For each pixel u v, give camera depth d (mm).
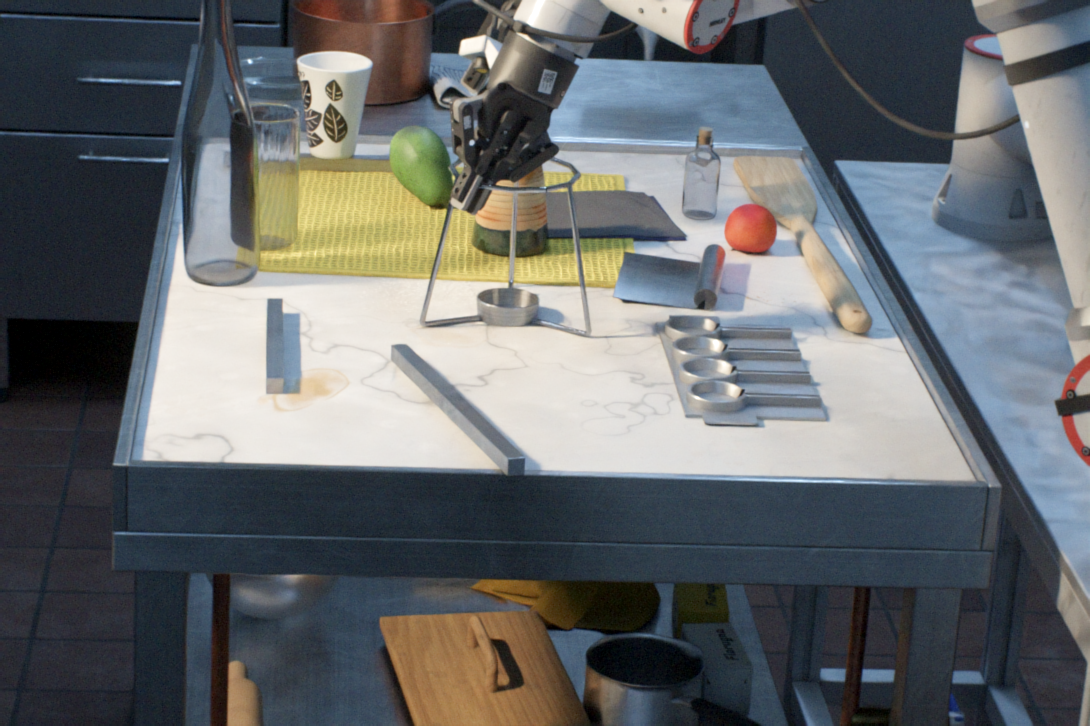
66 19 4650
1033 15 2310
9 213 4759
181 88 4704
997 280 3139
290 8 4690
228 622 2538
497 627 3476
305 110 3204
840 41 4755
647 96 3587
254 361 2653
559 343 2747
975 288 3108
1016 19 2318
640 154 3381
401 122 3409
